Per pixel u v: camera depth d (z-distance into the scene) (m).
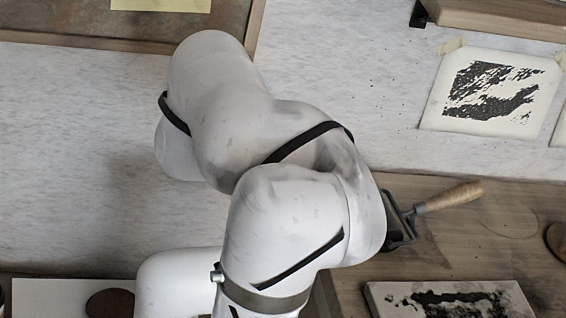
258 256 0.623
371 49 1.195
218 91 0.729
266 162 0.682
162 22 1.102
